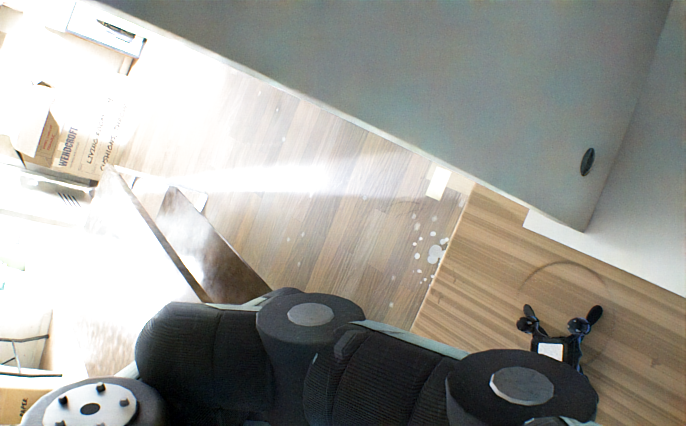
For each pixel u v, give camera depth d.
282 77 0.132
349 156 1.587
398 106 0.161
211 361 0.094
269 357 0.093
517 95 0.198
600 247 0.275
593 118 0.245
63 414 0.082
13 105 2.784
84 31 2.966
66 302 1.928
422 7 0.153
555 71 0.210
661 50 0.268
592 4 0.212
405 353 0.084
